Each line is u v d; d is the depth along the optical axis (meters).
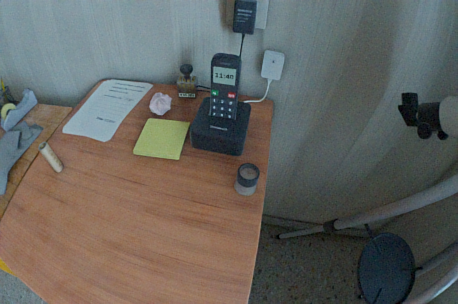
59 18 0.428
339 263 0.937
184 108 0.482
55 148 0.397
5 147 0.368
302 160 0.683
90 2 0.394
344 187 0.741
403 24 0.287
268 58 0.430
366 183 0.695
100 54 0.521
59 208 0.313
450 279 0.139
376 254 0.408
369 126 0.515
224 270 0.276
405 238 0.707
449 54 0.264
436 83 0.341
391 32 0.314
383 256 0.403
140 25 0.441
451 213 0.452
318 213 0.925
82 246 0.278
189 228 0.313
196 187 0.358
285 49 0.427
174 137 0.414
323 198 0.824
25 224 0.281
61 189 0.336
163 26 0.438
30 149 0.416
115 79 0.585
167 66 0.523
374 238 0.426
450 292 0.281
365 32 0.340
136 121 0.452
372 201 0.771
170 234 0.305
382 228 0.918
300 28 0.381
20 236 0.264
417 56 0.322
